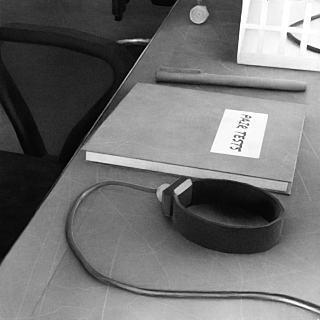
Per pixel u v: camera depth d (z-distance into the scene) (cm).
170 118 57.1
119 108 58.5
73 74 316.4
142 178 50.1
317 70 72.6
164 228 44.3
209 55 75.7
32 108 279.4
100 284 38.8
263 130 55.8
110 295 38.0
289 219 46.0
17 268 39.4
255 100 61.5
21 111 136.0
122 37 369.9
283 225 45.3
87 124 129.3
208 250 42.3
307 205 47.7
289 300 37.9
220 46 78.7
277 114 58.9
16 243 41.4
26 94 292.3
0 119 268.4
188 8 92.6
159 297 38.0
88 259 40.9
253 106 60.3
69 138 132.1
